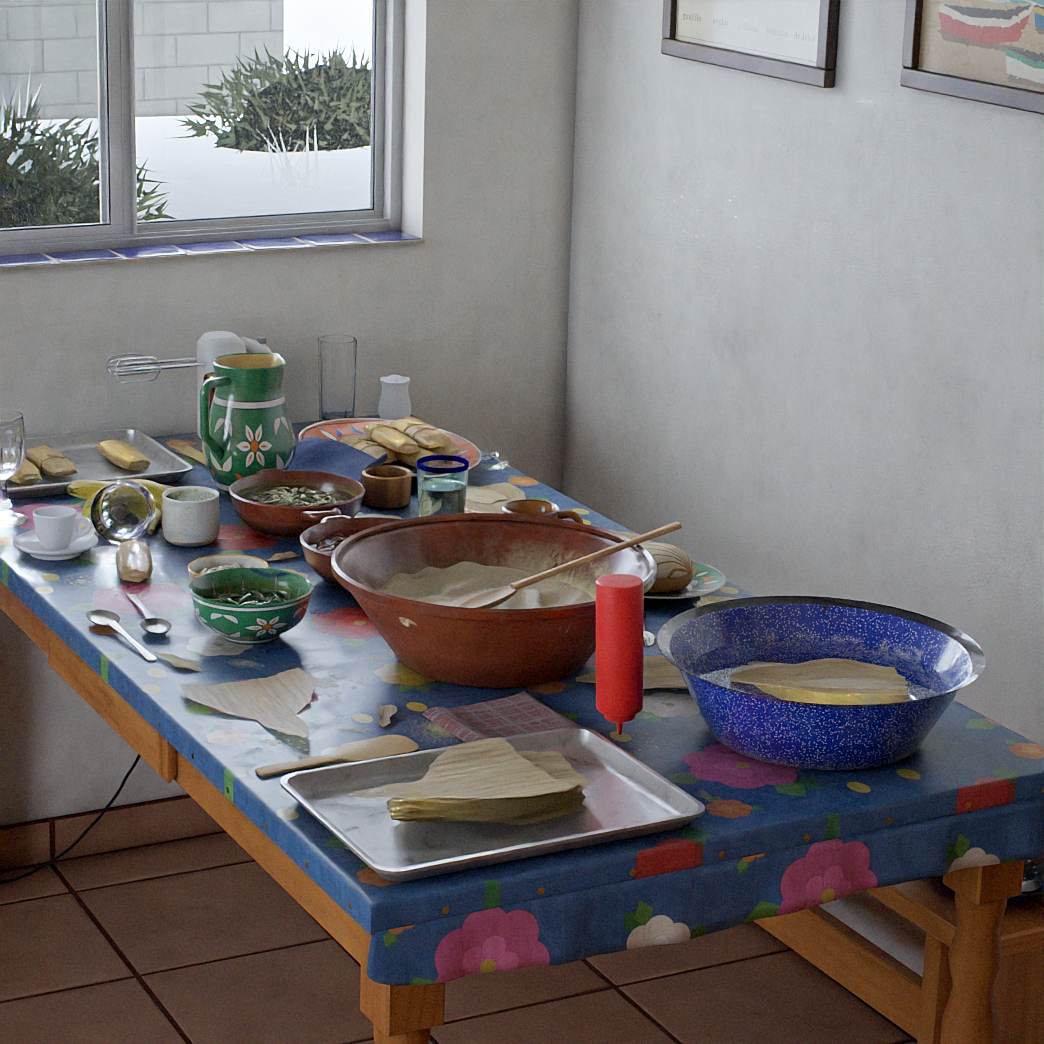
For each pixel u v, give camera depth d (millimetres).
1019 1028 3393
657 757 2901
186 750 2936
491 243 4477
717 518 4216
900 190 3670
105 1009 3880
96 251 4193
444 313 4470
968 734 3000
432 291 4447
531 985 3998
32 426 4162
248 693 3058
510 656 3047
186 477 3979
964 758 2925
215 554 3597
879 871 2806
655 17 4213
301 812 2719
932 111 3583
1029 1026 3402
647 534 3248
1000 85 3419
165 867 4384
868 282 3765
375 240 4375
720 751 2924
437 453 4071
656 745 2937
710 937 4182
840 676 2992
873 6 3678
